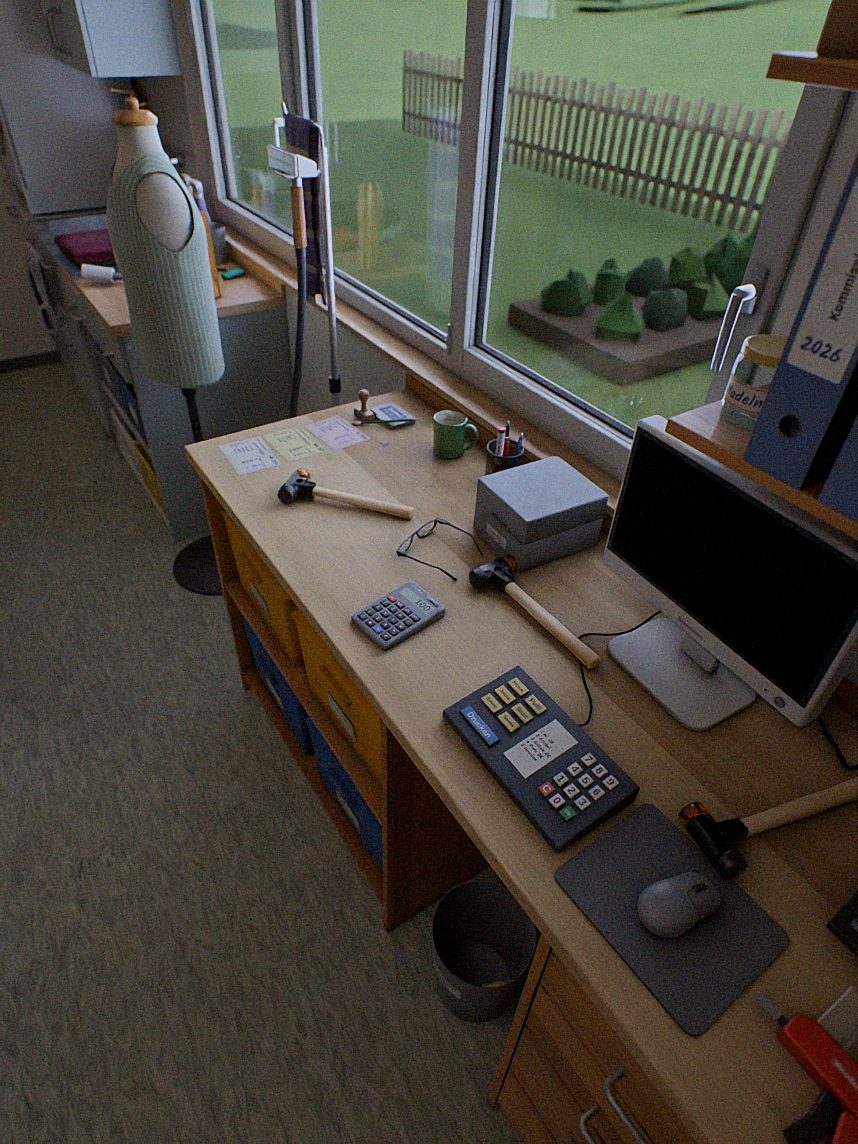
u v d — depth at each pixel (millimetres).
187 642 2430
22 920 1710
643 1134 877
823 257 662
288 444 1715
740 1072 752
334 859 1854
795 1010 800
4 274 3709
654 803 996
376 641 1207
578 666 1191
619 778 986
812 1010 800
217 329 2124
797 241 1031
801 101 944
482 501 1409
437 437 1659
